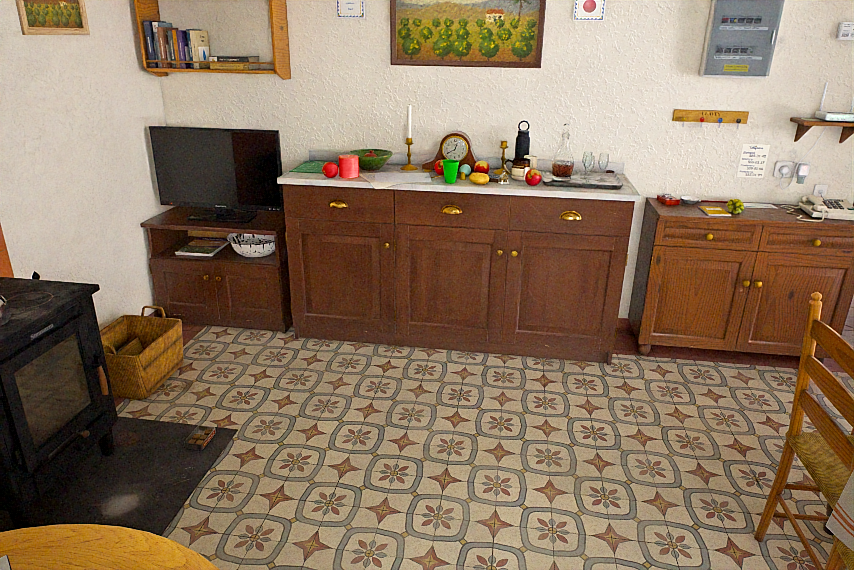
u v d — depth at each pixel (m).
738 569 1.946
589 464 2.421
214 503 2.191
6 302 1.911
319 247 3.138
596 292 3.000
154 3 3.219
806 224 2.827
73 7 2.709
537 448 2.511
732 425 2.678
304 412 2.729
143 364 2.744
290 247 3.162
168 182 3.368
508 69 3.111
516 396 2.874
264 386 2.926
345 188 2.997
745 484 2.321
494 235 2.970
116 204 3.113
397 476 2.340
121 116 3.103
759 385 2.993
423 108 3.248
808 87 2.932
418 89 3.215
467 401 2.829
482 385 2.961
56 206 2.702
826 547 2.034
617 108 3.100
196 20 3.258
